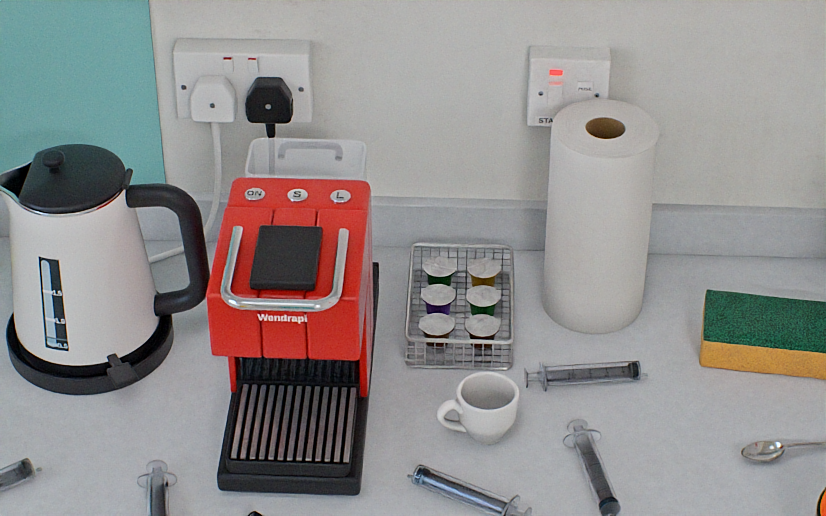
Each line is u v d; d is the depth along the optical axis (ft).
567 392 6.031
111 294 5.861
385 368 6.125
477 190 6.577
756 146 6.413
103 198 5.693
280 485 5.570
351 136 6.450
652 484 5.677
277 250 5.369
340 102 6.363
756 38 6.138
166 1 6.131
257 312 5.294
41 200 5.666
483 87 6.304
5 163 6.553
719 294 6.214
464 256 6.636
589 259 6.081
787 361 6.053
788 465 5.746
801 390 6.042
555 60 6.113
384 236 6.647
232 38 6.214
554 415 5.938
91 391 5.983
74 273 5.767
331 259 5.400
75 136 6.469
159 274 6.535
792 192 6.530
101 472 5.699
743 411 5.956
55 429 5.859
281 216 5.576
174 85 6.341
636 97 6.305
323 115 6.399
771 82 6.245
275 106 6.171
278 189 5.693
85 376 6.000
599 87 6.171
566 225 6.050
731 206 6.567
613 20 6.118
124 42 6.218
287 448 5.640
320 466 5.521
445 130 6.420
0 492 5.616
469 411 5.701
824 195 6.533
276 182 5.724
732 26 6.113
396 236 6.645
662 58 6.203
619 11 6.095
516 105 6.345
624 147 5.870
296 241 5.406
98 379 5.957
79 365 5.957
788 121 6.342
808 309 6.151
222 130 6.453
